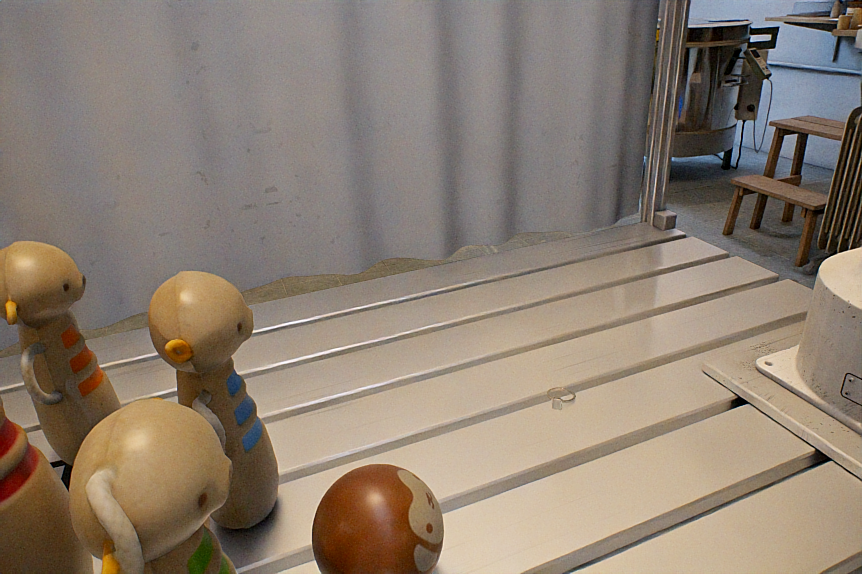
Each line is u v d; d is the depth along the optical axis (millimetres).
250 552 313
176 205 522
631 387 426
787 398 392
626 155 692
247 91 531
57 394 338
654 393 418
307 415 413
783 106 3858
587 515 325
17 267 313
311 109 546
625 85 644
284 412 420
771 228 2837
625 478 348
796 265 2462
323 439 390
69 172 482
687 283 566
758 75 3083
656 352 464
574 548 307
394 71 562
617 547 317
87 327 533
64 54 458
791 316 505
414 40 545
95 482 165
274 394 436
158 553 177
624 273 590
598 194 682
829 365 369
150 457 175
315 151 563
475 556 305
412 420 403
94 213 506
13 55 435
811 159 3751
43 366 339
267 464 317
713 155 4023
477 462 365
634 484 344
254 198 566
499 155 627
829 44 3496
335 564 255
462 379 443
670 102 647
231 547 316
